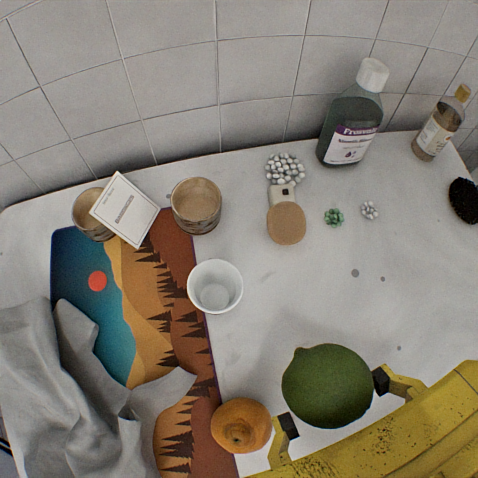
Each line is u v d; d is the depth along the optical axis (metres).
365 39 0.324
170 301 0.377
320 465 0.130
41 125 0.335
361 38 0.323
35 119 0.321
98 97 0.331
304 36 0.315
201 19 0.270
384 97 0.441
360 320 0.370
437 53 0.345
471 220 0.419
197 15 0.264
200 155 0.501
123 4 0.227
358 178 0.458
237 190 0.445
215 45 0.310
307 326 0.368
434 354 0.346
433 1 0.252
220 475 0.285
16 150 0.355
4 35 0.196
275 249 0.409
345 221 0.427
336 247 0.411
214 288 0.381
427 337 0.356
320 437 0.308
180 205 0.422
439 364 0.339
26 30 0.205
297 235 0.395
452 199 0.449
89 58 0.274
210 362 0.347
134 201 0.397
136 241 0.398
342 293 0.385
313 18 0.289
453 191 0.434
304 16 0.285
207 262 0.328
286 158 0.460
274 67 0.357
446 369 0.335
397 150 0.486
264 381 0.340
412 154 0.485
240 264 0.400
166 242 0.409
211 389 0.334
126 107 0.362
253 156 0.470
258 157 0.469
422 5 0.262
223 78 0.359
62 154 0.400
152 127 0.411
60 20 0.215
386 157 0.478
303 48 0.333
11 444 0.272
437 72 0.387
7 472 0.702
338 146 0.409
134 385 0.331
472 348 0.344
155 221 0.421
